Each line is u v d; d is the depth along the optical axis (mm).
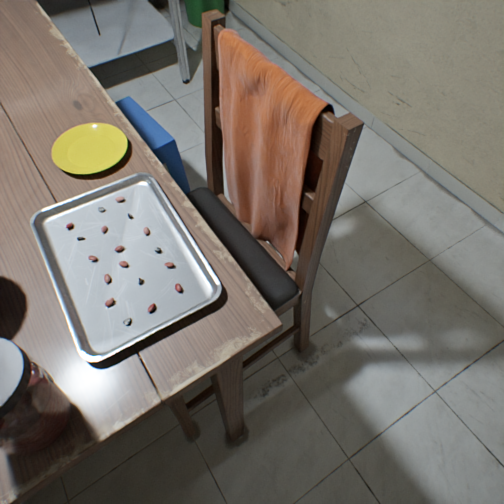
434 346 1433
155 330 647
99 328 666
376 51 1812
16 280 720
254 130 928
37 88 1003
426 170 1859
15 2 1202
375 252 1641
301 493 1205
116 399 610
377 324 1476
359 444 1270
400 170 1878
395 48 1725
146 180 832
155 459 1255
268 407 1328
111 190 818
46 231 771
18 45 1096
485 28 1412
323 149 775
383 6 1690
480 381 1370
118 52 1994
